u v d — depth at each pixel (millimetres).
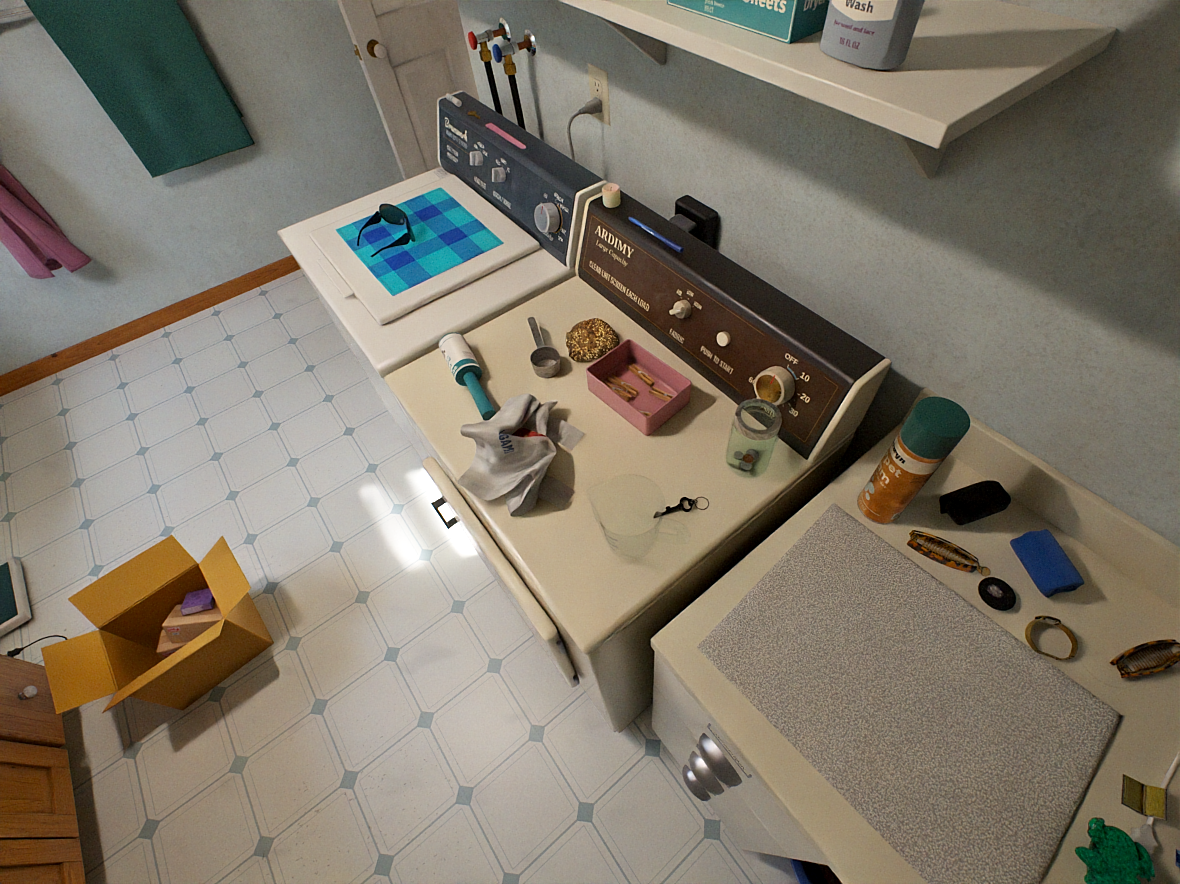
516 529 906
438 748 1516
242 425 2253
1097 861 606
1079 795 666
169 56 2036
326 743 1536
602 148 1344
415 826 1412
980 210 738
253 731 1562
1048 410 809
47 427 2293
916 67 511
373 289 1271
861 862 641
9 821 1214
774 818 777
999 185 705
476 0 1439
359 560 1867
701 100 1019
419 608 1757
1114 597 812
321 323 2616
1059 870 629
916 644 781
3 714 1355
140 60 1990
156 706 1614
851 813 670
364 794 1459
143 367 2487
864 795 676
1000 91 474
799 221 987
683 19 615
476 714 1564
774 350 933
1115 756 693
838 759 700
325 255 1366
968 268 792
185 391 2384
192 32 2035
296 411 2286
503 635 1694
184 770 1511
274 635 1725
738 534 928
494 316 1261
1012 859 633
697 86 1009
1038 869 627
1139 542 788
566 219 1255
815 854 690
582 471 969
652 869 1339
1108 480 794
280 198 2636
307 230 1471
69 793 1388
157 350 2552
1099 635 780
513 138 1362
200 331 2620
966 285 808
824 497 933
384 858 1375
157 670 1394
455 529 1922
